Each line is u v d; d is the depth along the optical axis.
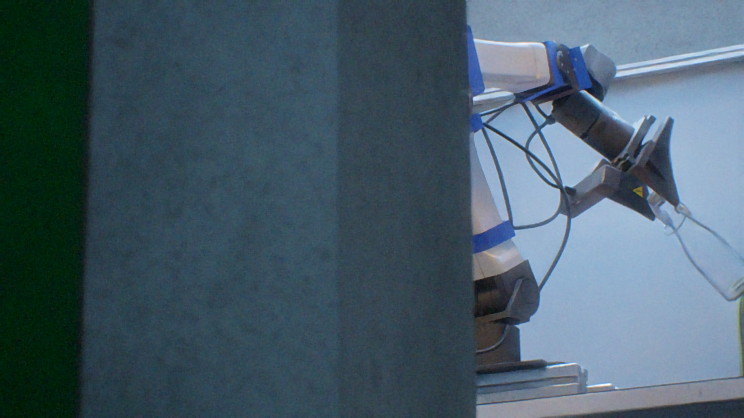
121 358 0.734
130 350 0.733
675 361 3.362
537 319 3.486
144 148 0.753
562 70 2.785
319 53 0.732
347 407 0.697
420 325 0.763
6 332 0.699
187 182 0.741
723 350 3.332
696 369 3.343
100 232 0.752
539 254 3.517
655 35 4.290
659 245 3.428
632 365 3.392
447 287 0.791
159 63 0.761
